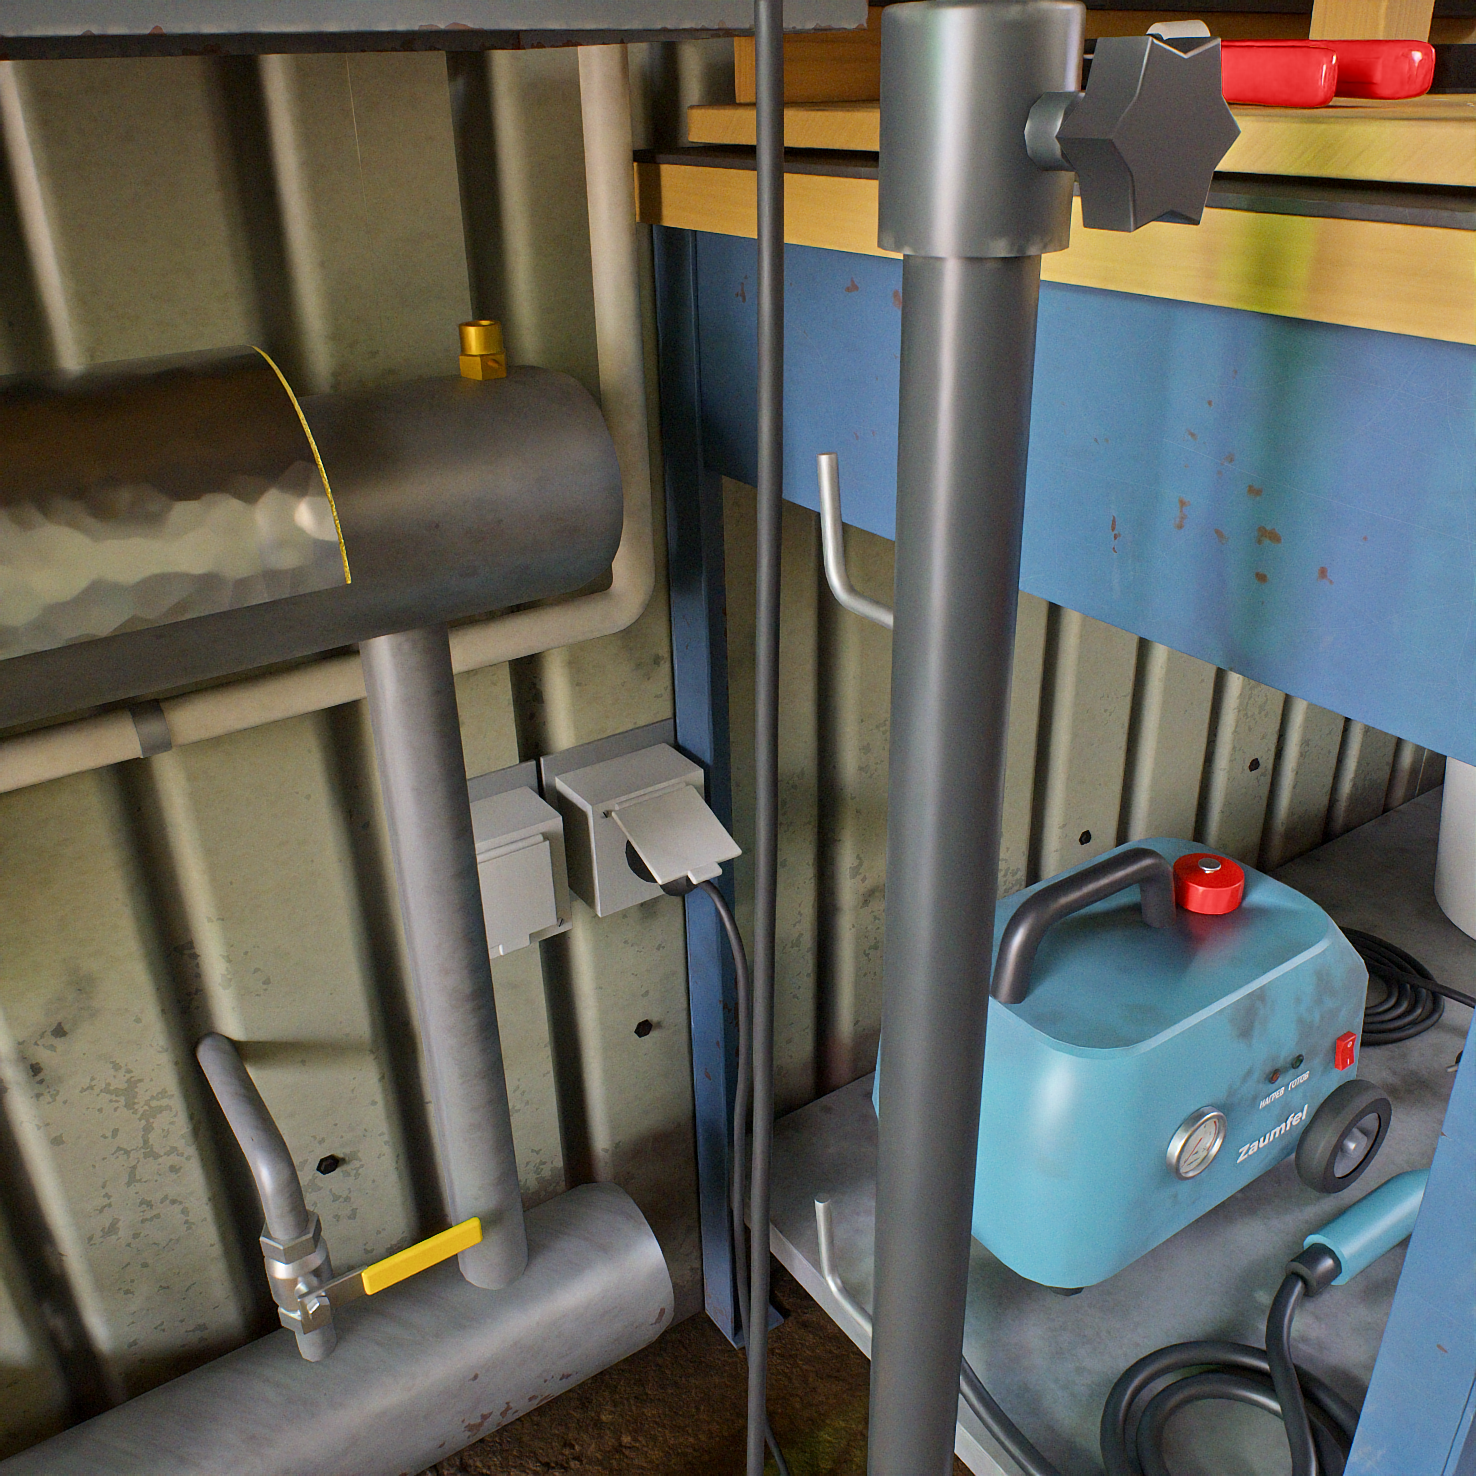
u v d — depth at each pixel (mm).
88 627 482
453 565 585
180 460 499
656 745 887
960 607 334
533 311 737
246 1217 855
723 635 883
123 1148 775
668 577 852
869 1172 1031
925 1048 395
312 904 789
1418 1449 529
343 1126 858
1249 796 1346
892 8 283
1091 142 253
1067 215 299
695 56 739
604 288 706
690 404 772
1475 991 1214
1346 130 418
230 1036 793
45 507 473
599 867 836
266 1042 804
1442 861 1316
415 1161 918
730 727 924
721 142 690
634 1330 837
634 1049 982
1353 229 403
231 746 727
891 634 980
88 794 692
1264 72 524
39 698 516
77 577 477
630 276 705
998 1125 865
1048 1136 838
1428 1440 523
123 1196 786
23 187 588
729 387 741
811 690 955
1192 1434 826
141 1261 808
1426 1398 519
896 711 358
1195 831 1334
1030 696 1095
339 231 664
